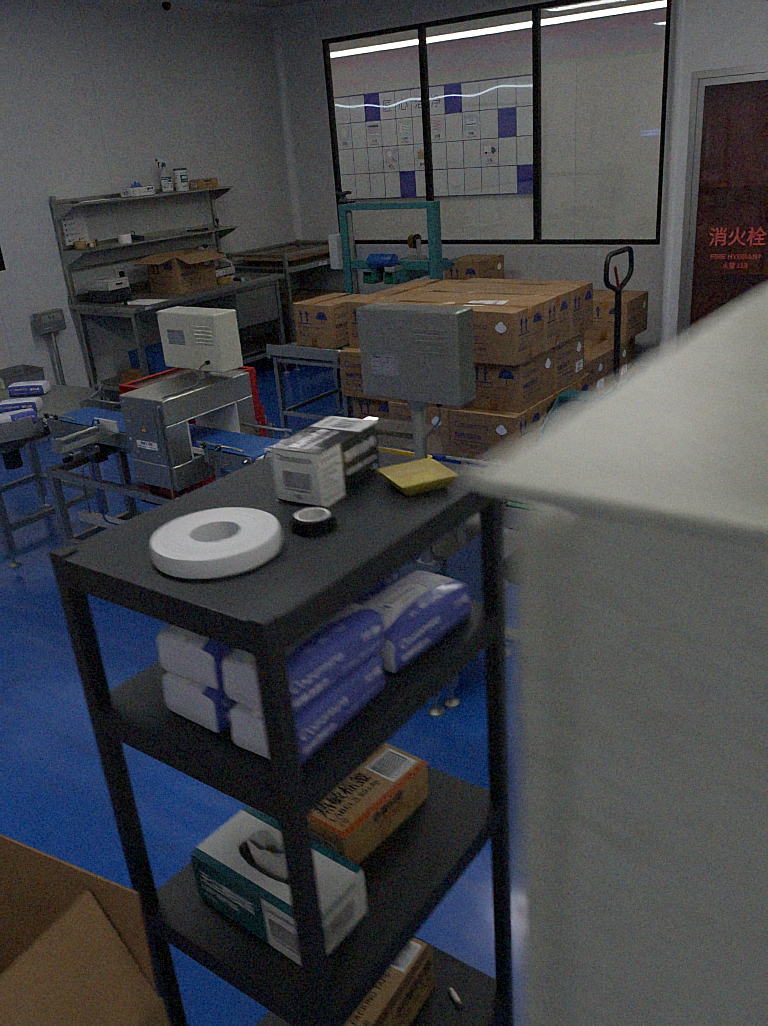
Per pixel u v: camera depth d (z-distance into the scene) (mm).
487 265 6883
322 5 7435
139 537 1125
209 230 7179
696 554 168
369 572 1024
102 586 1046
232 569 996
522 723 231
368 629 1088
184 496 1249
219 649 1060
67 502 4500
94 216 6630
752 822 183
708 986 206
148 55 6769
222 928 1276
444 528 1149
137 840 1269
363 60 9956
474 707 2985
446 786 1521
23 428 4021
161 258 6608
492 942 2112
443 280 5514
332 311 5449
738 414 216
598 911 218
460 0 6730
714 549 166
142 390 3442
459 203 9898
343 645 1052
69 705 3173
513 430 4604
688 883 198
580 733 201
